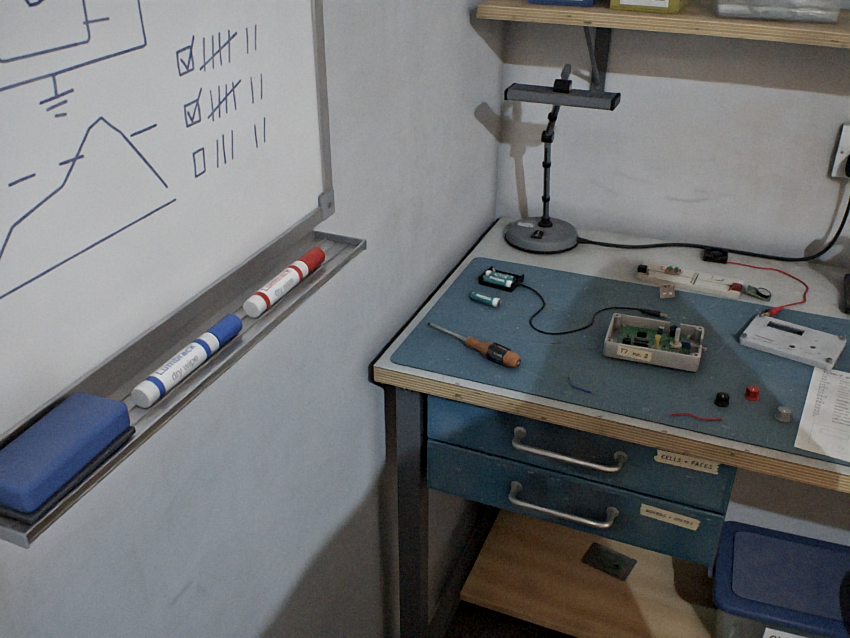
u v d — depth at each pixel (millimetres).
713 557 1151
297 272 848
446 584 1907
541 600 1686
